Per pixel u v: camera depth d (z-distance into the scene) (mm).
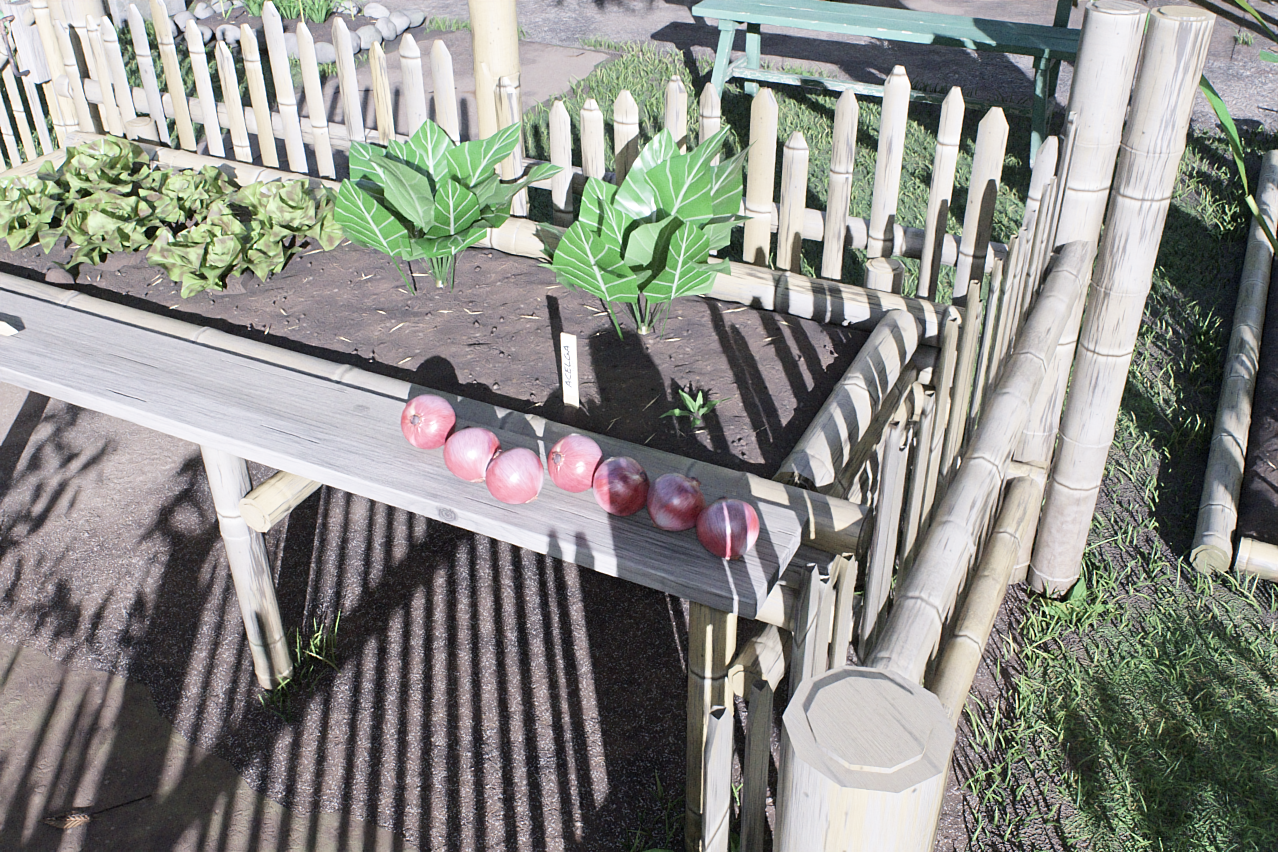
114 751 2226
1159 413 3139
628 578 1549
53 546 2731
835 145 2174
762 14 4700
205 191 2536
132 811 2111
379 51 2524
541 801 2124
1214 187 4383
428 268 2333
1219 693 2319
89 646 2460
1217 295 3683
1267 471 2823
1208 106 5106
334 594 2585
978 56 5726
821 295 2176
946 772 704
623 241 2044
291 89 2686
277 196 2368
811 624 1061
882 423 1991
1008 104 4593
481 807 2114
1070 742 2221
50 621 2523
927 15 4664
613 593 2578
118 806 2113
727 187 2041
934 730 705
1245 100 5165
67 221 2308
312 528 2776
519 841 2054
